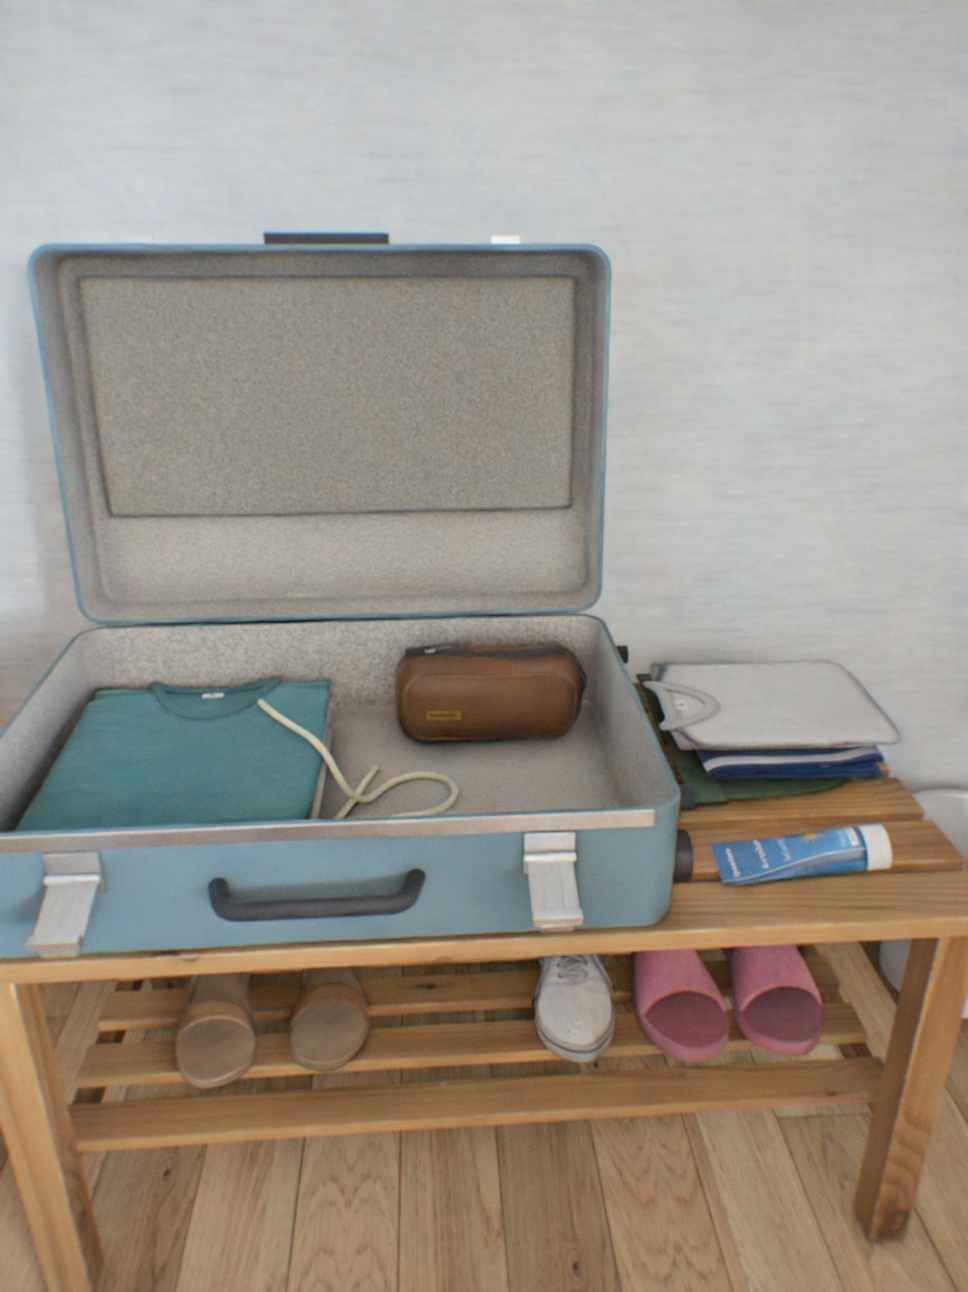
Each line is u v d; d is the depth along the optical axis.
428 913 0.870
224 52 1.073
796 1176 1.193
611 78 1.110
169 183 1.122
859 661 1.448
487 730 1.153
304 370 1.173
